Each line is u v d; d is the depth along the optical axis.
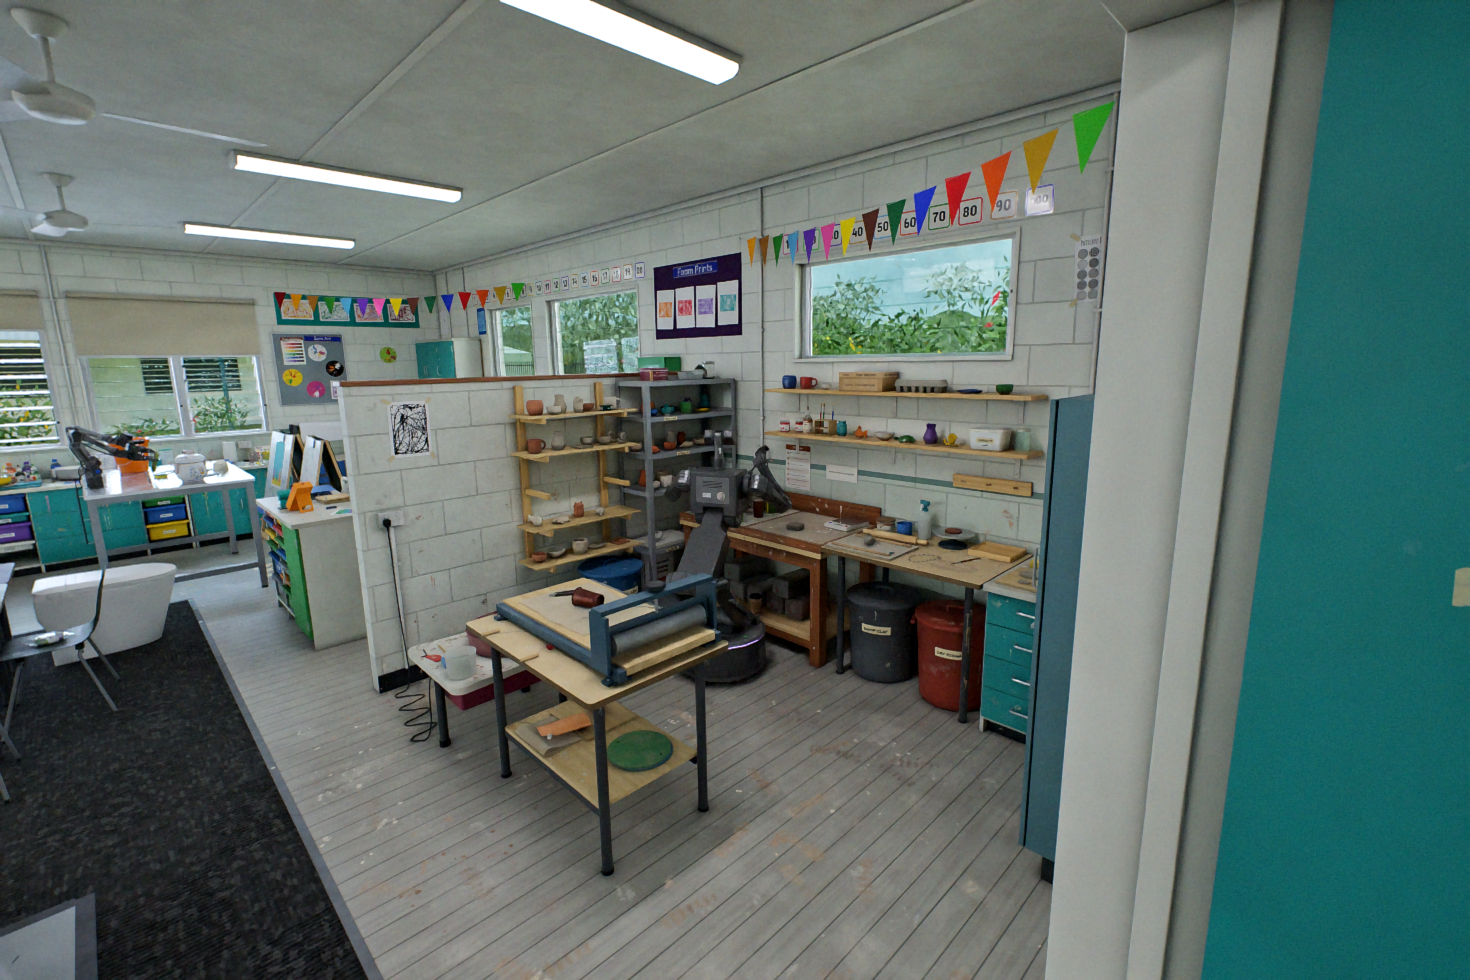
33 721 3.311
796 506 4.436
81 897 2.203
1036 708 2.126
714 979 1.874
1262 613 0.544
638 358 5.223
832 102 2.978
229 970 1.927
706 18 2.228
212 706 3.430
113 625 4.060
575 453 4.215
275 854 2.383
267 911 2.134
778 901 2.142
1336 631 0.510
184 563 5.947
